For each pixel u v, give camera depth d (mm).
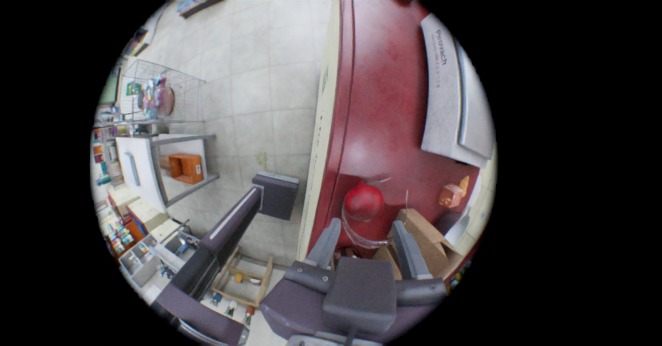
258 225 1503
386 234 257
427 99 163
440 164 190
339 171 230
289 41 884
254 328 742
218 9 786
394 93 175
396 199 229
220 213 1556
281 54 930
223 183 1395
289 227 1438
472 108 74
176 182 1557
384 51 155
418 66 147
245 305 981
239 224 667
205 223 1696
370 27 143
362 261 52
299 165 1199
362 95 187
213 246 436
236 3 758
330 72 321
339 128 209
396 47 146
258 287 1307
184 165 1199
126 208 1411
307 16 779
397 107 181
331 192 244
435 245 116
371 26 142
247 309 889
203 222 1699
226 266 1321
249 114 1125
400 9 106
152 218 1521
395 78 166
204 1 632
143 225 1293
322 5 713
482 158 94
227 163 1308
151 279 764
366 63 169
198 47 962
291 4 743
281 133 1136
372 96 184
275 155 1204
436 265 97
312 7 735
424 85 156
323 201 253
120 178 2045
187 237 1476
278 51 924
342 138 213
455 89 89
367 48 159
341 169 228
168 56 1011
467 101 75
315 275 68
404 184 217
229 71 1024
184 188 1555
